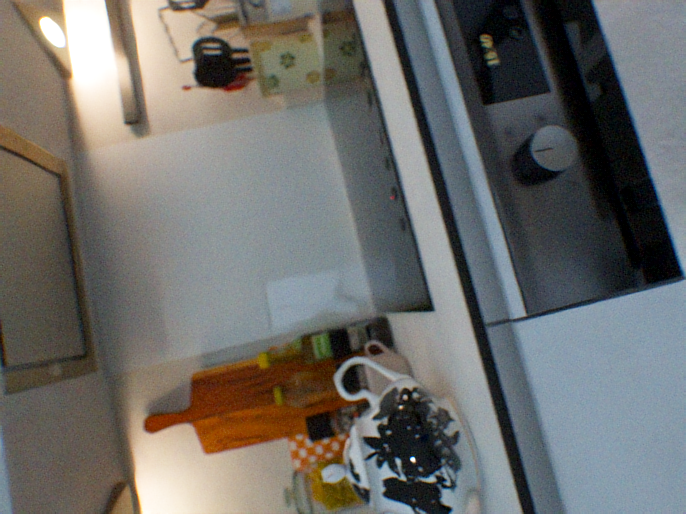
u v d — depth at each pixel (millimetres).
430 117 372
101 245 977
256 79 912
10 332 678
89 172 1000
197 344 953
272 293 975
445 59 363
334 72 706
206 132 1025
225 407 908
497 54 364
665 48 190
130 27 1066
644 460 321
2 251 701
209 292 970
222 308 966
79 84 1039
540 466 333
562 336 333
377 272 748
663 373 331
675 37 184
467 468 369
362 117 541
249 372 913
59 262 852
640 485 318
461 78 362
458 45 366
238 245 988
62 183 927
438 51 364
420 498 346
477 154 352
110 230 982
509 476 303
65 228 900
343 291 982
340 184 1019
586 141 357
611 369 330
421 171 349
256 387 908
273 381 908
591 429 323
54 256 840
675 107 192
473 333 312
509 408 338
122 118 1030
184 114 1038
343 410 825
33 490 654
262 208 1003
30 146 842
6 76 818
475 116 357
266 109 1047
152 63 1054
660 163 208
